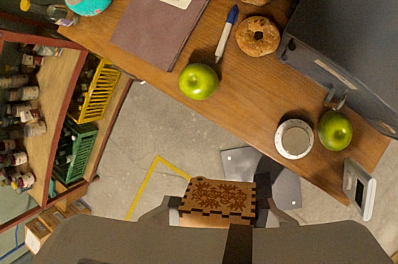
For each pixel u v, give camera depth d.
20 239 1.586
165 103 1.435
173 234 0.121
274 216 0.152
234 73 0.461
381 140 0.389
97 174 1.684
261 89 0.452
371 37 0.202
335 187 0.436
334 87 0.341
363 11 0.199
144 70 0.514
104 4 0.463
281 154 0.461
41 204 1.086
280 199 1.319
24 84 0.928
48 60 0.900
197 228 0.127
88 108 1.212
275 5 0.412
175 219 0.166
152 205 1.585
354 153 0.414
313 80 0.409
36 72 0.936
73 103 1.359
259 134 0.467
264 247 0.109
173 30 0.457
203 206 0.154
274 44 0.406
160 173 1.523
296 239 0.112
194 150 1.432
